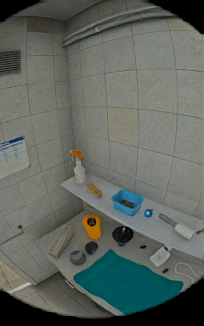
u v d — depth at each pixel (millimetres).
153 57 506
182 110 516
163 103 569
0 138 725
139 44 517
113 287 606
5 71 613
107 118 834
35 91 805
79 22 670
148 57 522
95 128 931
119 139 824
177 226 528
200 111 457
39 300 917
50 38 727
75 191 933
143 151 735
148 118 652
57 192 1132
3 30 479
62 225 1155
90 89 844
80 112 981
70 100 1012
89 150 1047
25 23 552
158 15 342
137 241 943
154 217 662
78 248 930
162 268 673
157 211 698
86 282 652
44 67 789
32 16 552
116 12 486
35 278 1124
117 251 883
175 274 593
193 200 588
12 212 867
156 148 674
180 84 477
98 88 799
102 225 1140
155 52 487
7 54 573
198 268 559
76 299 998
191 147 538
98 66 736
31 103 812
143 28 456
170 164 642
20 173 871
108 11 508
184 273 572
